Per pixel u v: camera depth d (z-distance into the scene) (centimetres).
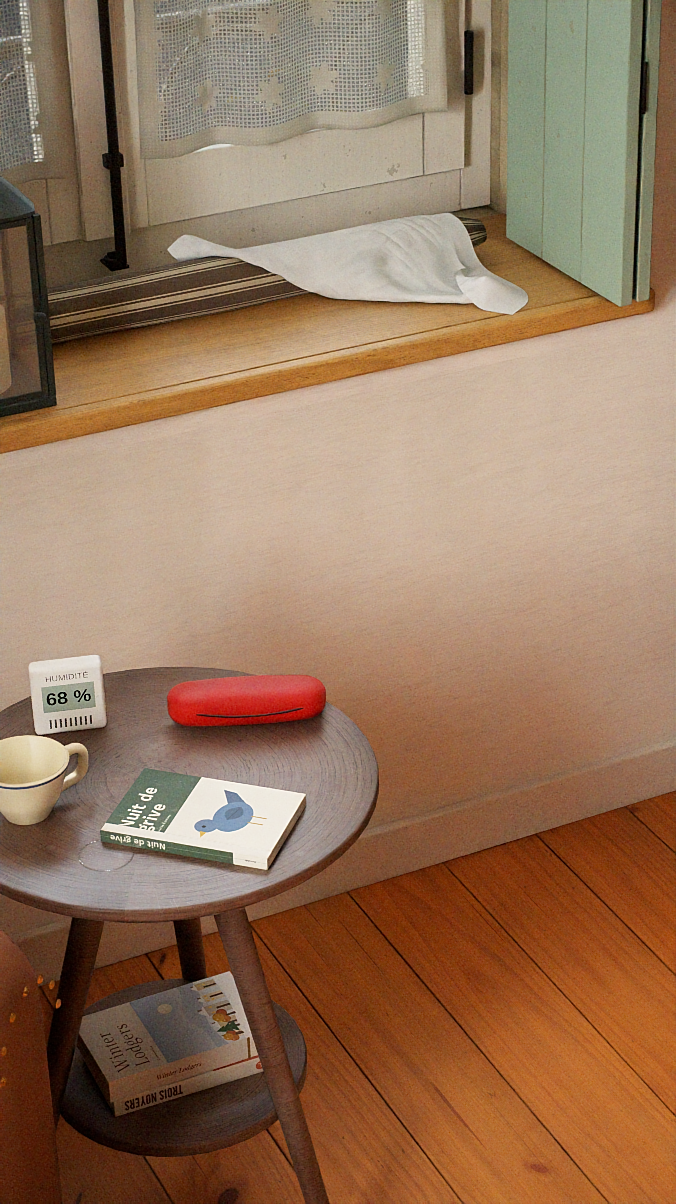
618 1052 282.7
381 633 297.4
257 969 237.2
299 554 286.7
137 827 224.2
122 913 215.2
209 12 284.8
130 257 297.4
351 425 282.0
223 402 270.3
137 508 273.9
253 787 229.6
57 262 293.3
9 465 264.2
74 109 282.5
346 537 288.7
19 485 265.8
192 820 225.0
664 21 277.1
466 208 316.1
